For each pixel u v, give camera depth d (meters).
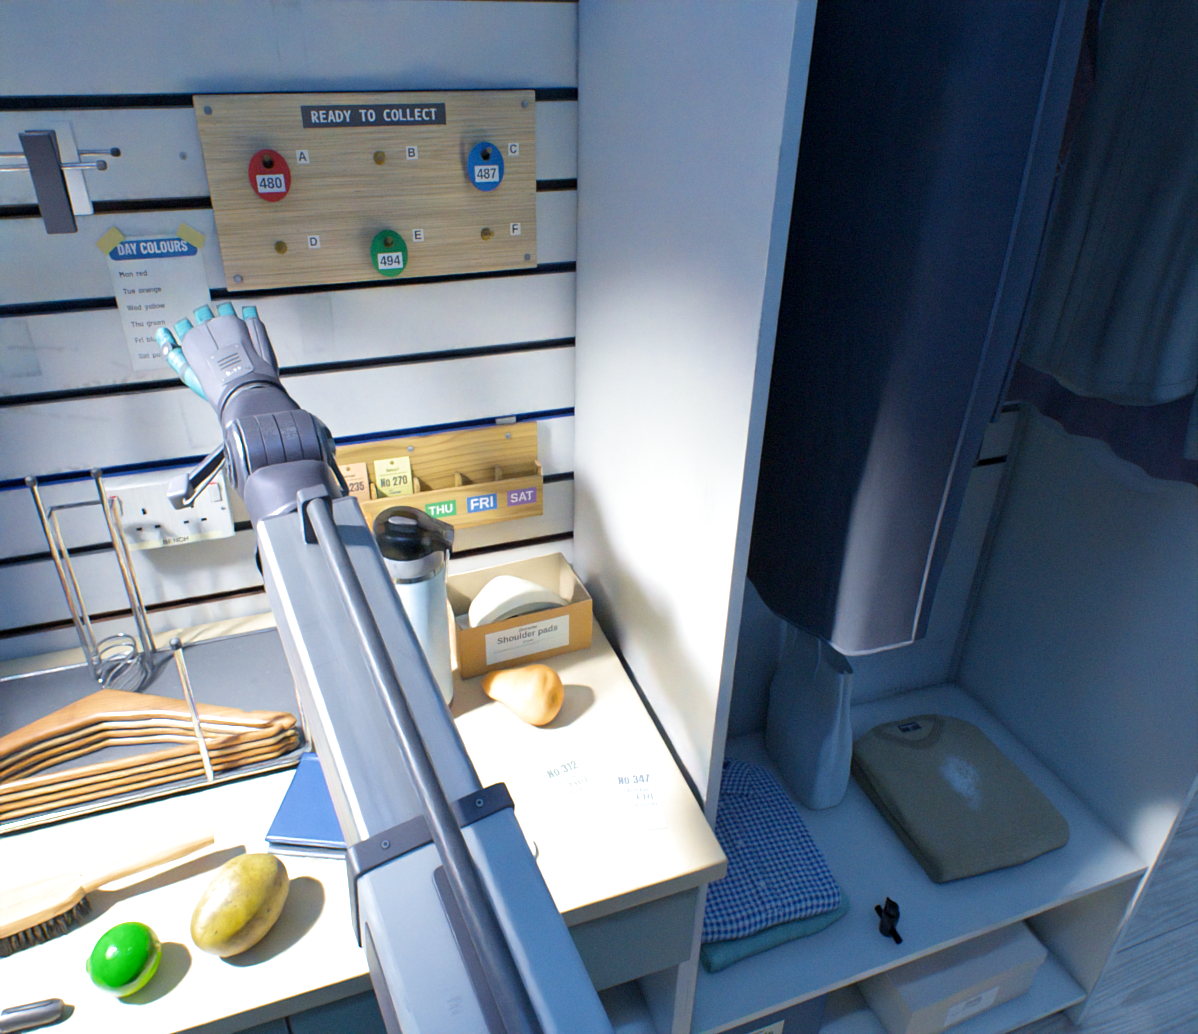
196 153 0.944
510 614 1.109
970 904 1.373
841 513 0.859
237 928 0.746
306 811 0.887
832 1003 1.588
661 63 0.810
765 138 0.654
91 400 1.023
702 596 0.888
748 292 0.711
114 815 0.910
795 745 1.532
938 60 0.661
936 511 0.797
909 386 0.736
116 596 1.143
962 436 0.757
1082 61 0.717
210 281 1.007
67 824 0.899
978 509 1.631
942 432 0.753
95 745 0.967
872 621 0.846
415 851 0.439
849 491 0.843
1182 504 1.297
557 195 1.096
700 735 0.945
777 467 0.977
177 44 0.894
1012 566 1.643
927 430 0.750
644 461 0.996
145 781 0.922
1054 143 0.656
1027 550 1.602
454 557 1.294
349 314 1.077
